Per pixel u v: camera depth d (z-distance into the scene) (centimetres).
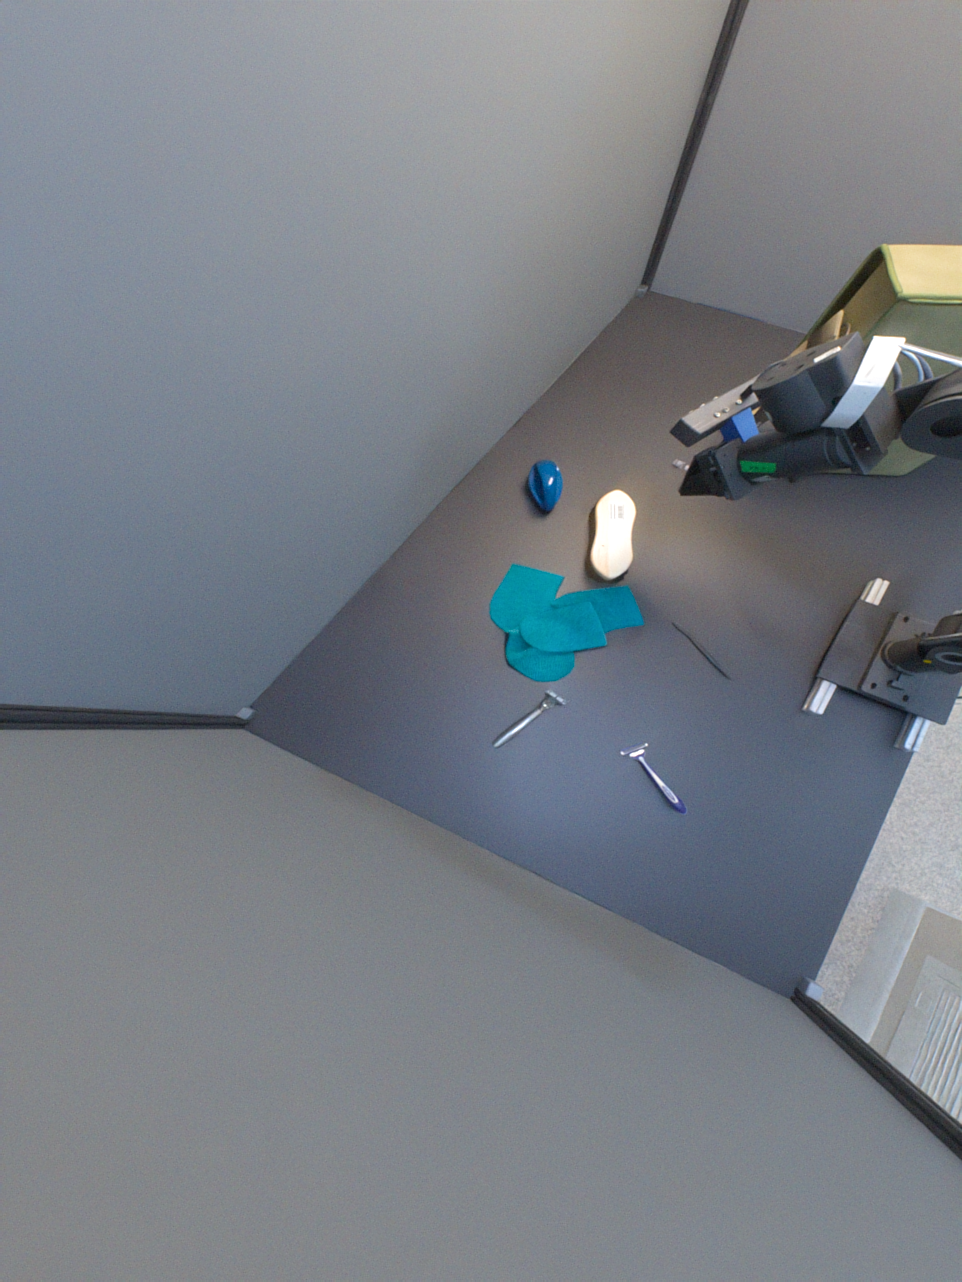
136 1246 11.6
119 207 24.0
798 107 66.8
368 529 66.1
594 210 63.8
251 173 27.9
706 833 62.3
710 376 90.8
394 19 29.2
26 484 28.2
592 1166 19.9
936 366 57.9
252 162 27.6
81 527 32.5
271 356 36.6
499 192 46.4
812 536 78.1
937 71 59.1
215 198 27.2
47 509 30.0
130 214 24.6
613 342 94.4
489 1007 27.8
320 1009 21.8
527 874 59.1
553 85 43.6
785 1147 27.1
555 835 62.5
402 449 60.6
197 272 28.8
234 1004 19.9
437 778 65.2
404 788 64.8
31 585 32.1
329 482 52.3
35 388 25.7
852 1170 27.8
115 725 45.0
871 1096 39.2
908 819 130.9
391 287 42.4
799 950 57.6
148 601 41.4
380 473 59.8
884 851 128.1
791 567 76.1
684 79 62.2
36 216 21.9
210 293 30.1
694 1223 19.3
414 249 41.9
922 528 78.3
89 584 35.6
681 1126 24.9
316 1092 17.6
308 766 63.8
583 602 71.6
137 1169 13.0
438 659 71.3
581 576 76.0
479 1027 25.6
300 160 29.7
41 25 18.8
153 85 22.4
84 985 17.8
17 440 26.5
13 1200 11.4
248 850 33.6
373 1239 13.9
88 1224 11.6
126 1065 15.6
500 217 48.8
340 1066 19.2
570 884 60.4
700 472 53.8
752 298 92.8
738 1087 31.3
